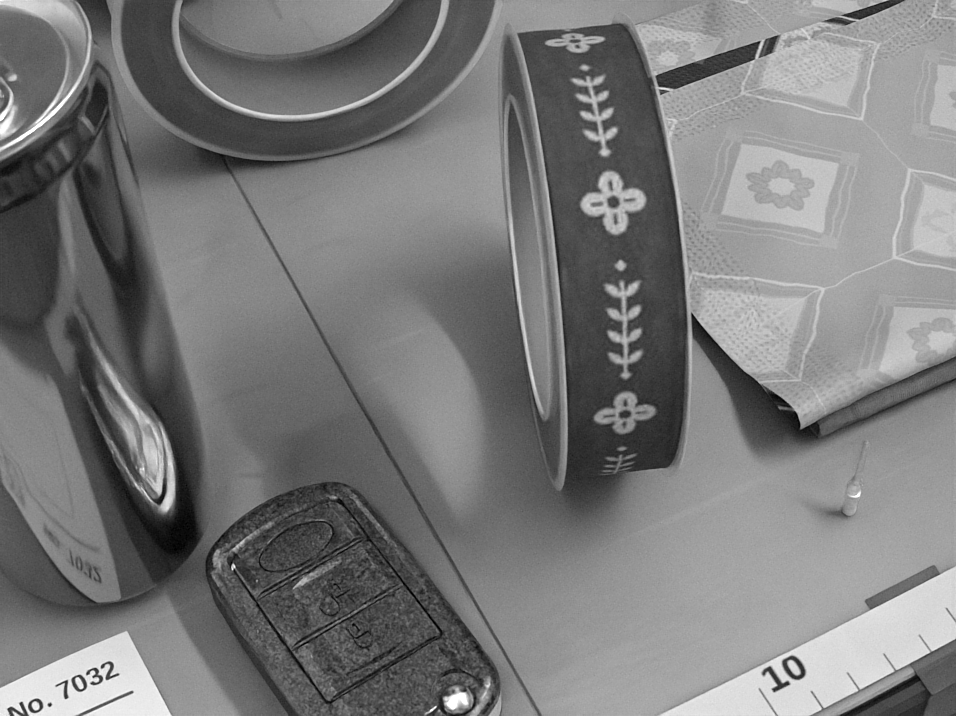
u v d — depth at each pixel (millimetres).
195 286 442
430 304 437
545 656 372
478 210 457
